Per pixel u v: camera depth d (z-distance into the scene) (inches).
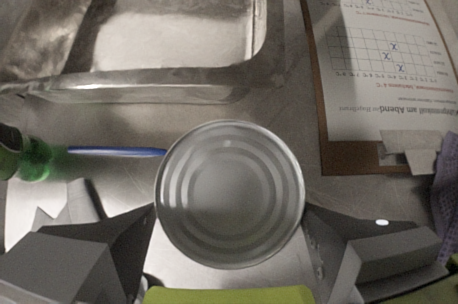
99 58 11.54
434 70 9.16
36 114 11.36
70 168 10.26
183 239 4.74
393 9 10.22
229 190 4.89
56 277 2.07
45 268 2.16
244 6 11.21
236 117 9.88
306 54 10.21
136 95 9.07
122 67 11.17
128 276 3.28
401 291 2.15
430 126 8.60
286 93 9.88
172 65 10.81
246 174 4.92
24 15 8.48
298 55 10.24
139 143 10.11
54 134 10.85
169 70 6.26
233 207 4.80
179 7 11.69
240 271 8.43
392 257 2.35
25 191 10.32
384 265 2.39
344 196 8.62
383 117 8.99
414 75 9.24
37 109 11.43
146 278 8.71
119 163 10.01
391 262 2.38
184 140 5.24
